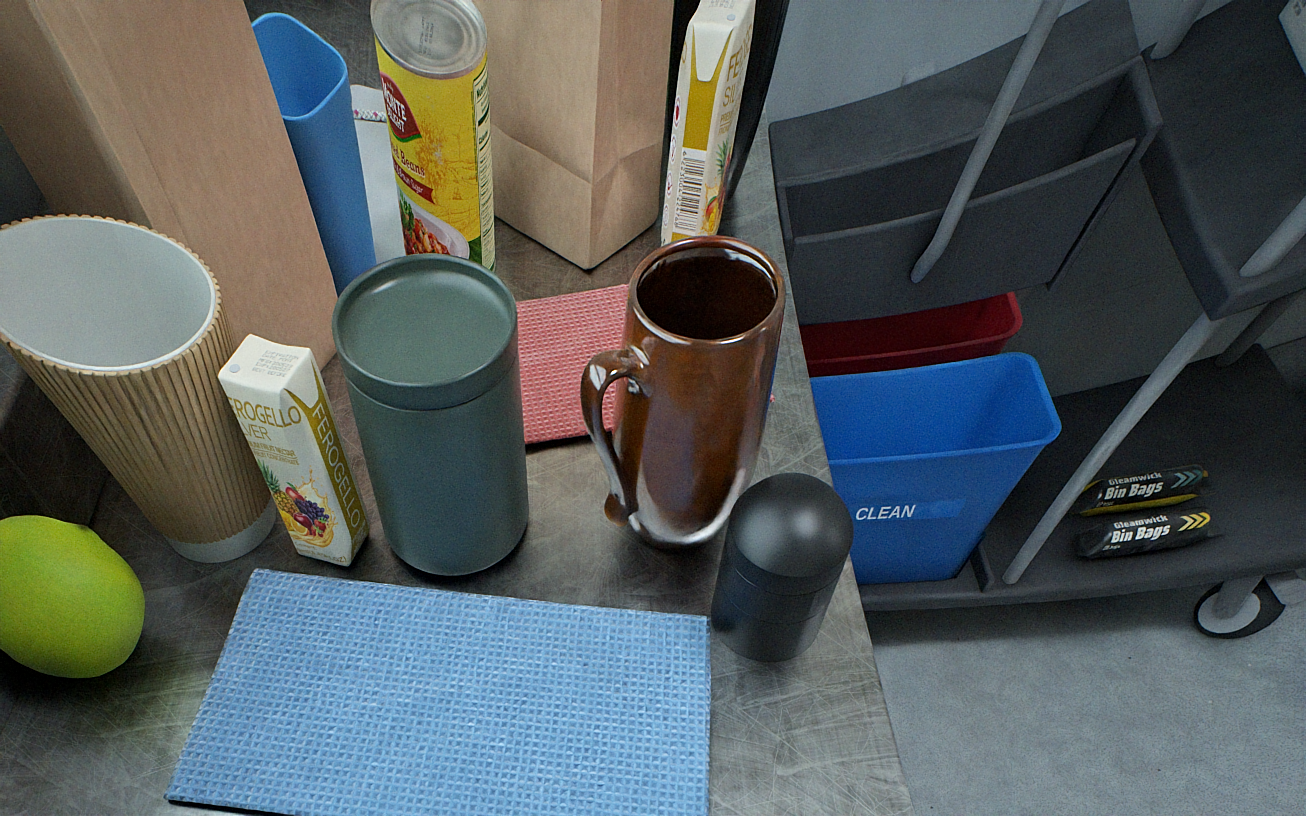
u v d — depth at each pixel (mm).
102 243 418
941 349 1330
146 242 416
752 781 388
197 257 408
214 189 454
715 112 532
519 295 595
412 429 381
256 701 414
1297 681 1512
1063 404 1647
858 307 1215
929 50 1323
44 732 411
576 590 454
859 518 1311
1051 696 1520
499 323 399
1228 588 1514
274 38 526
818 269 1171
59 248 414
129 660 434
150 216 425
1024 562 1396
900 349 1495
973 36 1325
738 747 398
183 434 396
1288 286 1103
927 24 1306
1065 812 1401
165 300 432
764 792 385
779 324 373
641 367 375
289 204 499
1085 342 1661
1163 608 1607
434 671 422
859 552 1379
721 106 531
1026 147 1215
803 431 514
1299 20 1262
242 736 403
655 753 393
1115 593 1445
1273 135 1199
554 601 450
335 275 556
